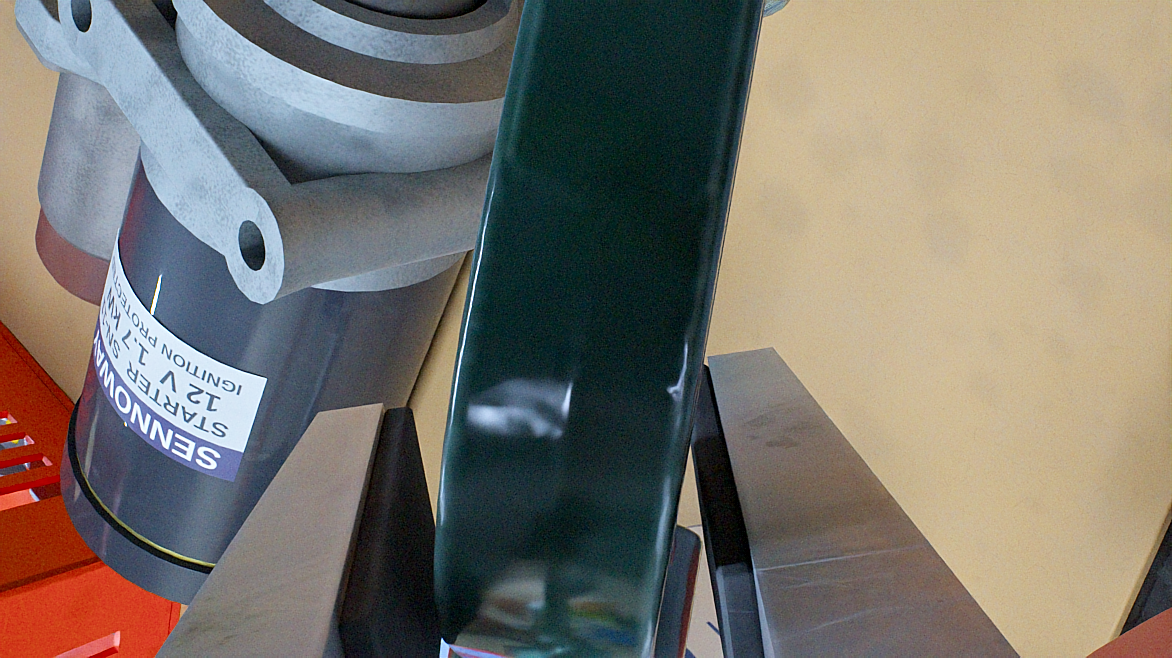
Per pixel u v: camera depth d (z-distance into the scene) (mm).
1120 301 336
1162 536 343
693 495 431
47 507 603
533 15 104
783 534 104
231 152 381
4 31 641
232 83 386
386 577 110
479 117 387
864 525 103
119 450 460
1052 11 333
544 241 101
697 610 376
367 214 384
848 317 385
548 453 101
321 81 371
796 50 379
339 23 379
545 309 100
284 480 122
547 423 100
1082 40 330
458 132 387
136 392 445
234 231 383
